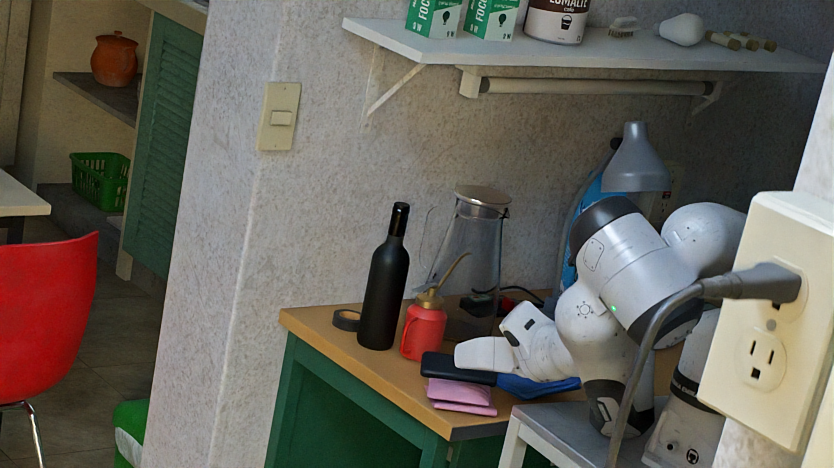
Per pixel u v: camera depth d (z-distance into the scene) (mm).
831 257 885
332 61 3016
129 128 6078
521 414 2829
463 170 3293
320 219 3150
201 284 3205
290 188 3082
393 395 2936
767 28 3598
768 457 981
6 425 4428
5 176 3802
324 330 3114
